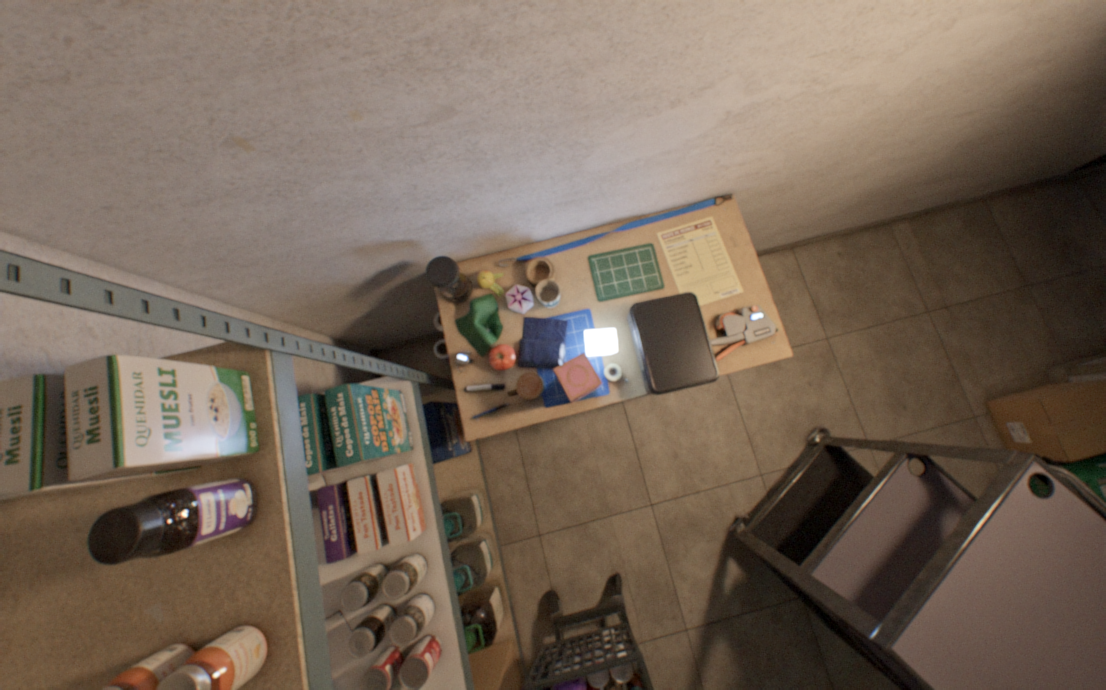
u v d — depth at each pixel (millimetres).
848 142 1281
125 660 585
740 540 1823
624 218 1399
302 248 1081
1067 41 1056
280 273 1175
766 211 1672
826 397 2123
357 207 974
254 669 557
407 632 989
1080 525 1018
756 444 2084
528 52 690
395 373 1137
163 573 606
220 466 635
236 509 579
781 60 860
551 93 788
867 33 847
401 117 753
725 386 2143
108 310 440
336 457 922
